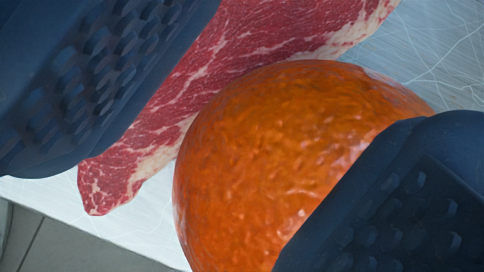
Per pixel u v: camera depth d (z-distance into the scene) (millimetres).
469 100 248
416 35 243
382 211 79
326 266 83
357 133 158
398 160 83
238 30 222
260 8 221
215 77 222
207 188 165
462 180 74
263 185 157
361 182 86
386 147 85
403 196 79
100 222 231
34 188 227
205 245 166
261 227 157
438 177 75
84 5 51
